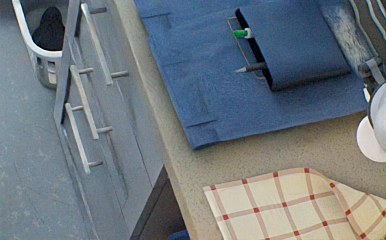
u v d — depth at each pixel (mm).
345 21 1181
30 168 1962
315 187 1065
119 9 1138
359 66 930
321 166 1088
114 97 1329
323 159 1095
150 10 1120
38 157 1981
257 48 1119
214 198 1024
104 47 1327
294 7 1144
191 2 1153
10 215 1890
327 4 1197
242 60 1114
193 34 1114
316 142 1106
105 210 1615
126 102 1262
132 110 1237
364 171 1101
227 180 1044
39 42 2065
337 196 1038
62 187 1957
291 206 1045
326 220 1038
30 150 1985
